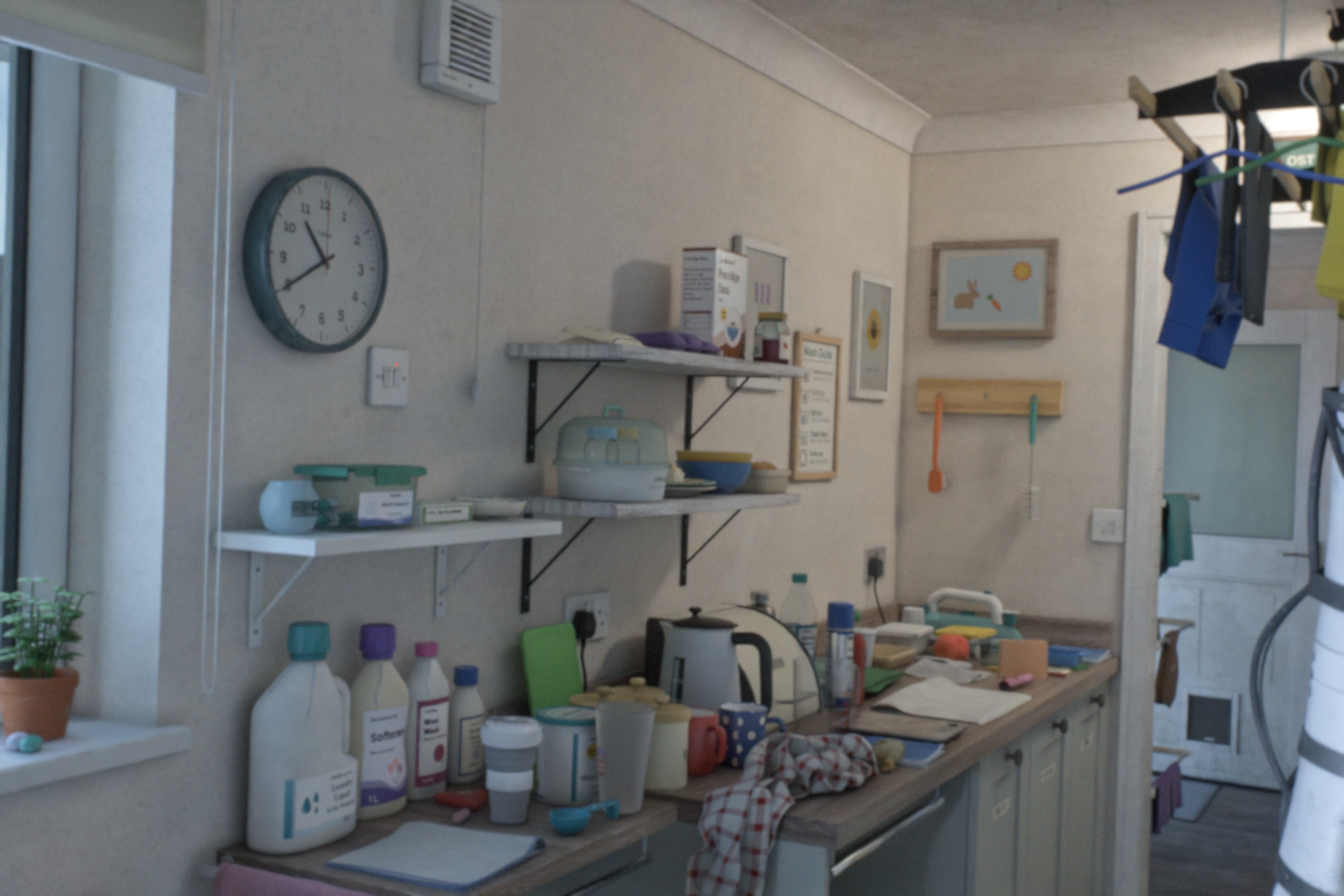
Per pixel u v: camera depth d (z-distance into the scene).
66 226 1.865
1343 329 6.377
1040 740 3.253
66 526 1.882
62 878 1.702
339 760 1.958
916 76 3.606
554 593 2.602
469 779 2.296
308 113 2.011
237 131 1.898
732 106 3.155
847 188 3.751
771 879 2.193
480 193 2.365
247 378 1.928
